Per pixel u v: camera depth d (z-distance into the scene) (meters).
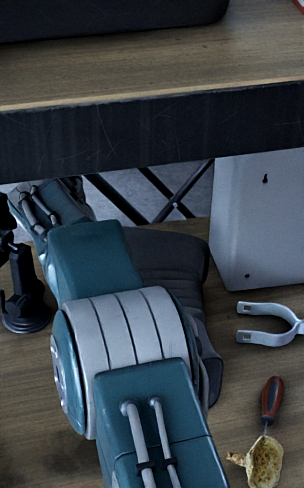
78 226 0.635
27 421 0.999
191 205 2.668
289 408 1.025
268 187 1.107
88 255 0.609
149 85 0.550
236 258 1.175
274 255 1.186
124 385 0.498
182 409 0.489
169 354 0.519
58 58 0.585
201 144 0.578
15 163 0.545
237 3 0.691
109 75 0.562
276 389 1.015
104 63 0.579
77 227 0.634
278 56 0.596
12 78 0.555
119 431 0.475
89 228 0.631
